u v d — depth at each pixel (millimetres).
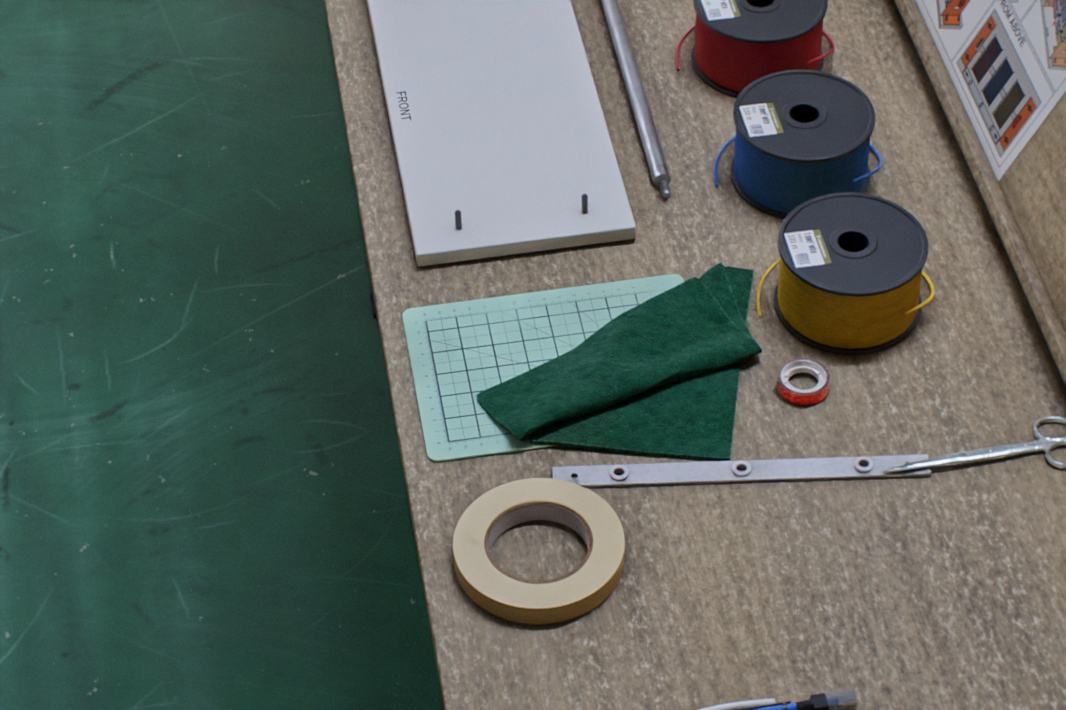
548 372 2011
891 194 2168
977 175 2140
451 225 2128
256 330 3218
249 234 3351
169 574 2927
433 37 2316
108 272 3305
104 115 3542
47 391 3149
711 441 1958
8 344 3212
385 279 2108
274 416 3107
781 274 2036
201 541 2963
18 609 2894
